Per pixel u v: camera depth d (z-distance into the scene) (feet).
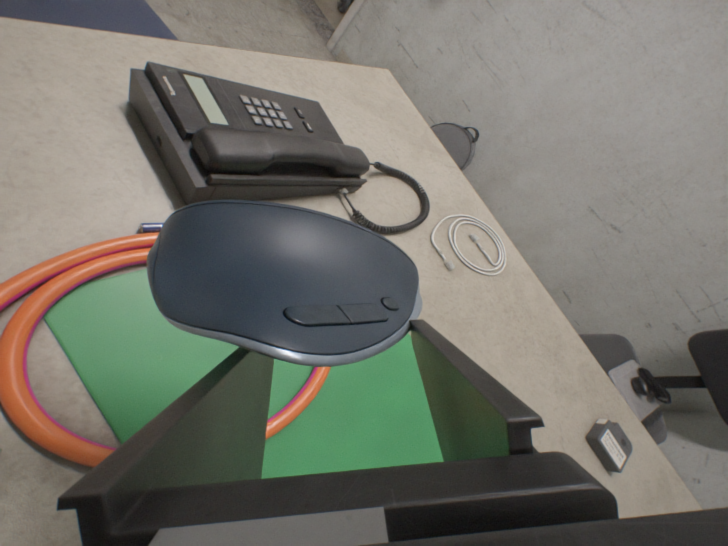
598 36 3.718
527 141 4.597
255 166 1.035
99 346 0.836
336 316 0.300
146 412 0.831
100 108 1.080
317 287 0.334
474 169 5.239
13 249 0.832
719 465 3.677
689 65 3.370
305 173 1.250
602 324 4.920
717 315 4.016
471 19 4.449
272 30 5.503
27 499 0.686
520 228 5.140
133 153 1.076
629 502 1.611
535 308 1.856
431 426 1.222
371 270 0.403
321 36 6.134
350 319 0.311
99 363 0.823
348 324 0.307
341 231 0.411
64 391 0.777
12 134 0.928
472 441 0.204
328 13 6.561
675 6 3.276
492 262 1.798
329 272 0.364
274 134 1.078
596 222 4.449
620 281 4.543
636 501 1.640
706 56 3.275
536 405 1.553
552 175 4.565
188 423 0.181
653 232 4.097
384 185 1.628
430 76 5.105
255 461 0.277
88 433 0.769
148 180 1.066
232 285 0.303
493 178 5.103
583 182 4.363
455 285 1.600
